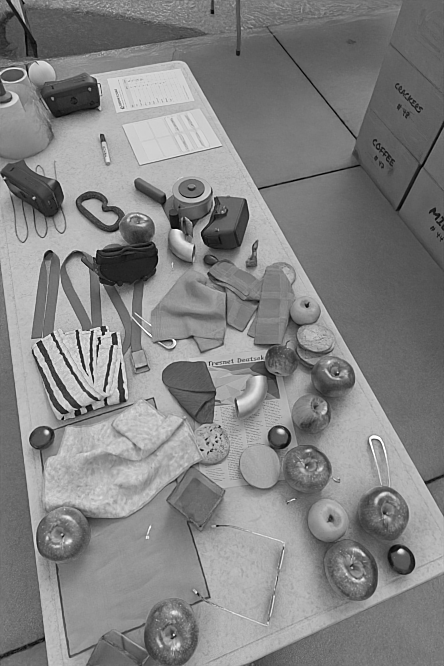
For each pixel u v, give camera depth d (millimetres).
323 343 964
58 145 1353
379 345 1857
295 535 796
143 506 815
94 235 1163
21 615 1333
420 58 1835
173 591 746
